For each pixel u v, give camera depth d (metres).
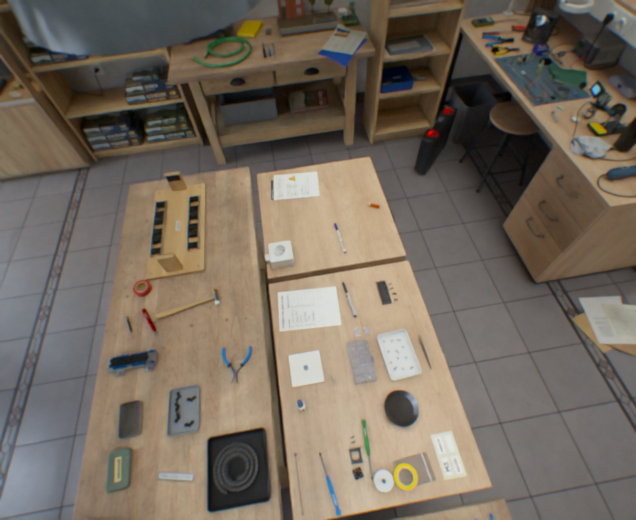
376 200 1.474
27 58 2.257
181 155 2.908
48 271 2.347
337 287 1.262
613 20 1.751
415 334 1.152
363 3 2.548
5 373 1.984
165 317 1.179
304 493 0.934
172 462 0.946
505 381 1.817
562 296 2.056
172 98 2.602
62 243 2.470
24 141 2.567
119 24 0.351
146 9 0.348
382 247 1.344
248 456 0.921
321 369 1.102
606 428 1.678
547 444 1.656
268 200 1.507
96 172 2.851
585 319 1.965
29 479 1.693
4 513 1.624
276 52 2.246
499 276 2.146
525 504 1.538
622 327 1.922
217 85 2.278
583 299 2.035
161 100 2.601
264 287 1.899
